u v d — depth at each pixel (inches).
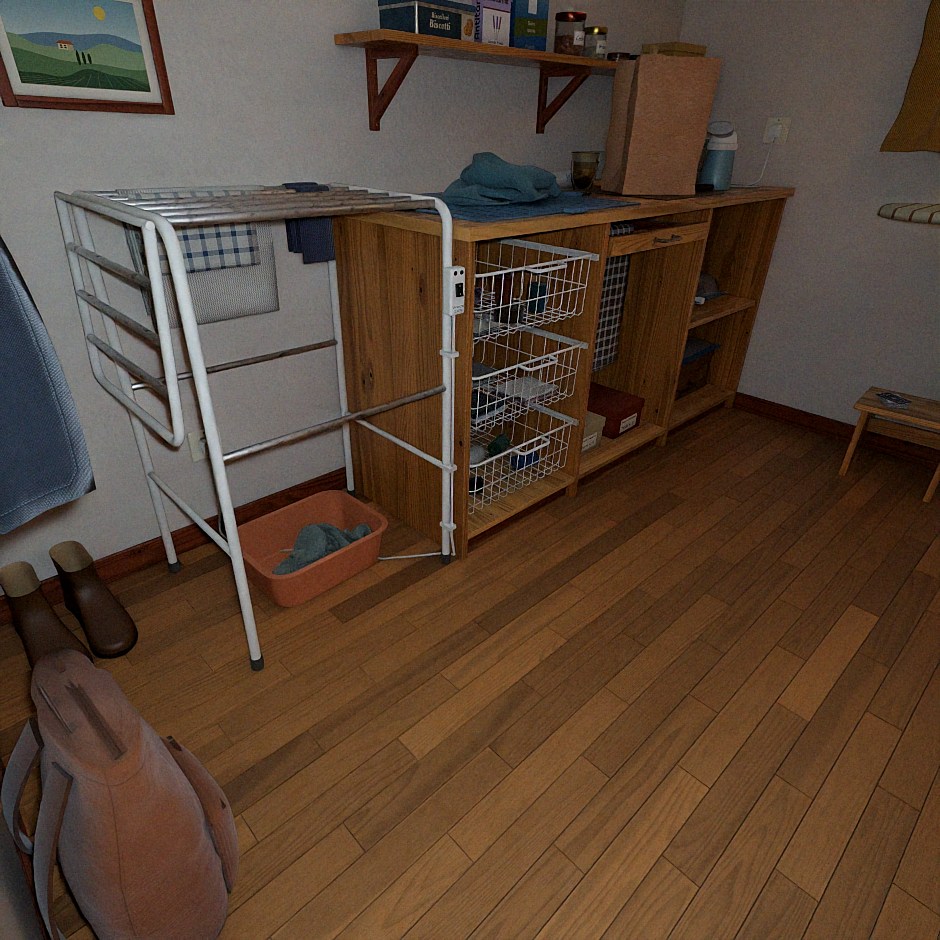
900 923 38.23
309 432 48.44
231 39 53.84
